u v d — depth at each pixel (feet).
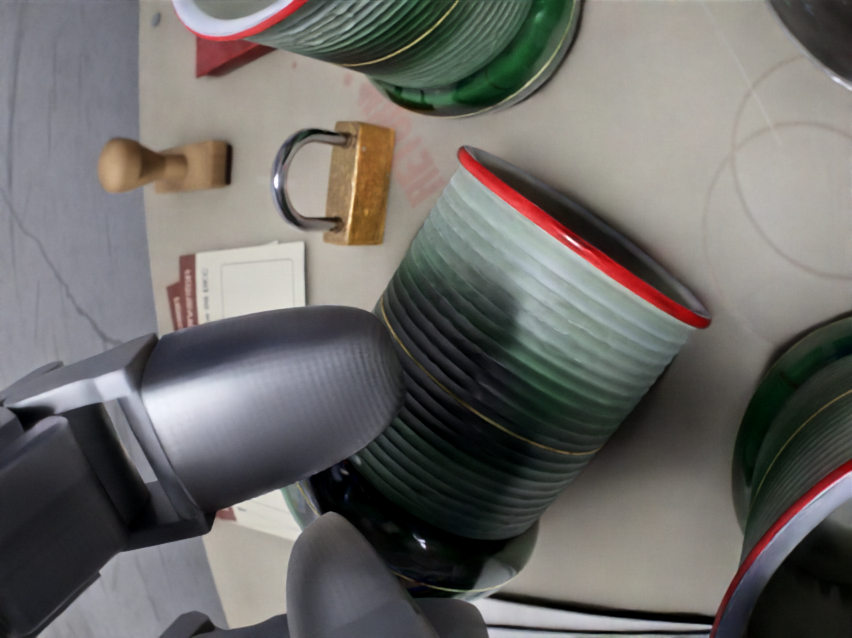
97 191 1.342
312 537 0.256
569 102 0.650
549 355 0.432
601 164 0.642
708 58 0.551
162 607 1.362
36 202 1.192
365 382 0.244
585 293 0.411
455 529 0.507
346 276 0.865
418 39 0.498
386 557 0.494
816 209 0.513
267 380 0.228
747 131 0.543
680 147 0.588
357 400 0.243
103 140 1.356
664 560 0.651
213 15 0.450
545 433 0.462
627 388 0.461
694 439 0.620
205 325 0.257
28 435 0.201
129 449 1.368
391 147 0.786
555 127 0.665
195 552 1.487
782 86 0.510
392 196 0.804
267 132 0.923
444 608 0.317
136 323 1.427
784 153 0.523
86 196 1.314
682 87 0.574
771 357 0.561
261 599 1.107
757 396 0.513
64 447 0.205
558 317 0.421
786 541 0.244
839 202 0.497
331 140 0.705
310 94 0.863
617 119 0.622
